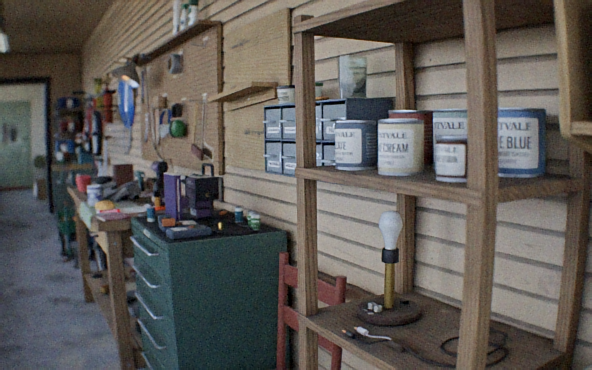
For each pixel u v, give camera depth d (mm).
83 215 2659
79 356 2814
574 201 880
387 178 917
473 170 737
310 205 1187
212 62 2494
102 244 2460
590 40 722
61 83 7973
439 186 797
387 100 1388
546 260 987
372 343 1027
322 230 1758
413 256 1351
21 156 11743
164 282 1794
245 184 2300
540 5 795
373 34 1172
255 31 2078
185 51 2866
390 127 962
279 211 2031
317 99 1492
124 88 4277
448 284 1253
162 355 1951
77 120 7438
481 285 738
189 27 2493
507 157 901
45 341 2984
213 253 1782
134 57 3341
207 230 1826
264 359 1909
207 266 1775
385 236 1159
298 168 1182
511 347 954
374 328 1114
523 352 924
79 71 8104
